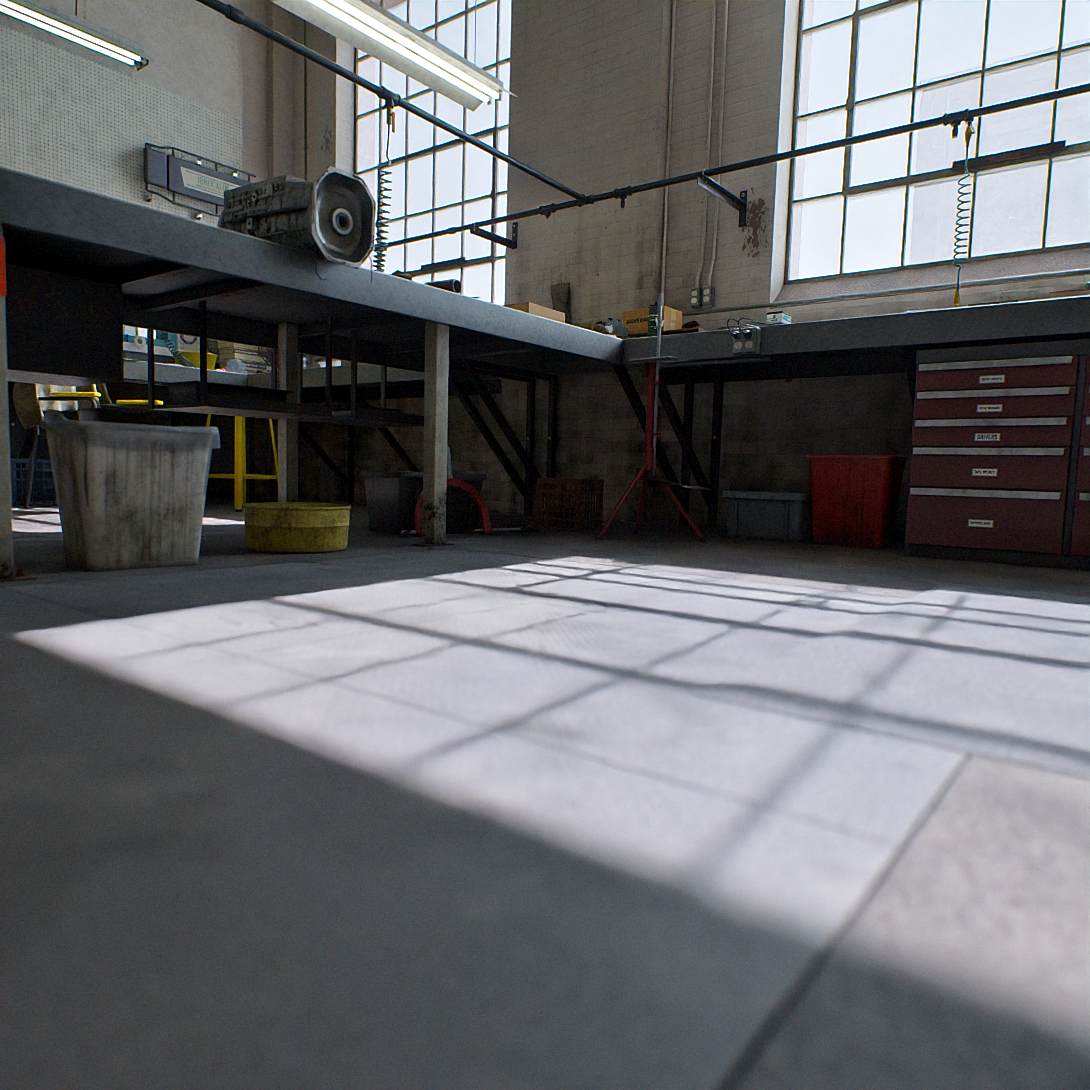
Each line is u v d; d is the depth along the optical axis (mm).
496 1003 428
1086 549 2699
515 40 5117
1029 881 576
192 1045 391
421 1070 379
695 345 3515
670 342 3589
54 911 504
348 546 2863
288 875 556
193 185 5958
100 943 472
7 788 689
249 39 6435
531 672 1136
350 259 2409
